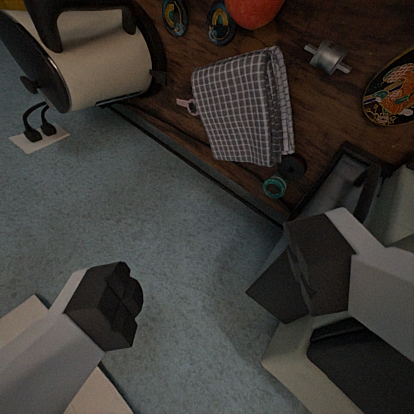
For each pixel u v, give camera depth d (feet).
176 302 1.342
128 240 1.509
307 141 1.295
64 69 1.182
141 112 2.049
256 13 0.899
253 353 1.258
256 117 1.143
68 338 0.170
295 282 0.815
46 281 1.266
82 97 1.315
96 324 0.176
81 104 1.358
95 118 2.161
